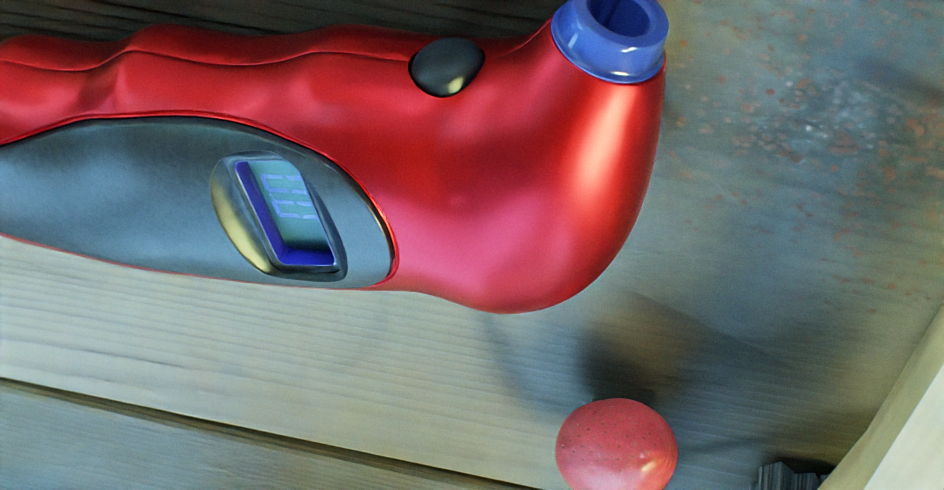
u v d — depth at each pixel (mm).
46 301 275
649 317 232
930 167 191
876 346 224
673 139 199
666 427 238
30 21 213
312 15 198
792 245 210
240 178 190
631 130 170
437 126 177
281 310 257
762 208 206
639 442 228
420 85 178
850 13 175
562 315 237
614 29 173
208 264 205
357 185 183
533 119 169
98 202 200
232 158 187
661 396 249
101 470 327
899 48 177
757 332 228
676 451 238
